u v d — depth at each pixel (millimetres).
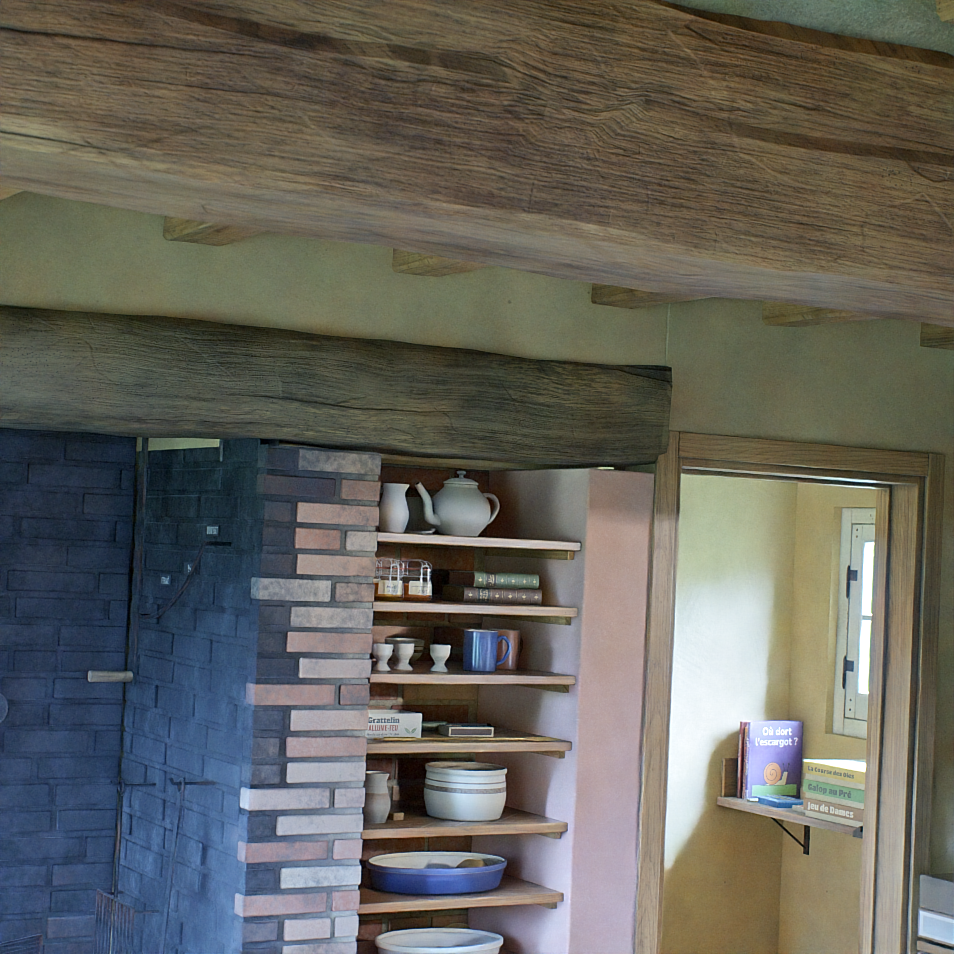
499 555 4902
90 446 4819
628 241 2012
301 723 4226
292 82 1815
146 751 4706
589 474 4607
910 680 5103
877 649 5198
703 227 2054
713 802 6020
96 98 1711
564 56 1968
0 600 4702
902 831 5093
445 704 4939
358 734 4302
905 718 5109
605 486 4628
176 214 1972
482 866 4602
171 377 4051
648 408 4664
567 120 1979
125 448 4864
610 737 4629
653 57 2022
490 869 4535
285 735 4214
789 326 4902
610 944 4624
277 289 4210
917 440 5122
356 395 4264
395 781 4866
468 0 1916
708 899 6008
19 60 1673
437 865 4699
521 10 1944
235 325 4135
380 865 4468
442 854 4710
